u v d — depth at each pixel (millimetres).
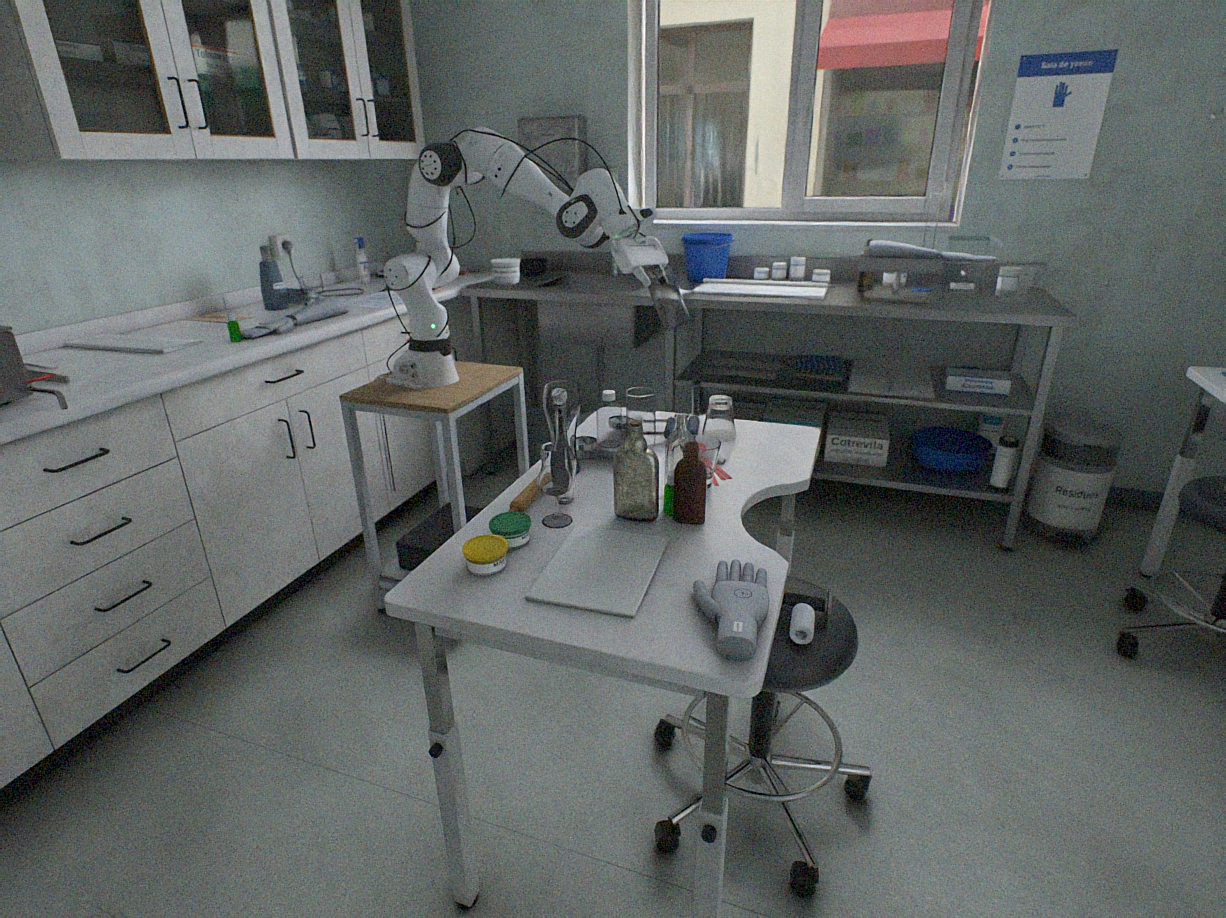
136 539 1789
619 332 2896
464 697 1941
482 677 2016
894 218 2965
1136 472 2868
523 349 3672
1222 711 1841
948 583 2418
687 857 1482
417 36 3254
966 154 2808
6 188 1923
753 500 1422
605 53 2992
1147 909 1362
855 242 2921
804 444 1658
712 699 973
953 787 1635
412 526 2873
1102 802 1589
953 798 1606
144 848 1525
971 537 2707
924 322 2941
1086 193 2584
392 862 1484
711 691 926
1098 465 2530
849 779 1591
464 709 1898
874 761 1709
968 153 2744
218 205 2545
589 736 1801
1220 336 2601
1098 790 1619
